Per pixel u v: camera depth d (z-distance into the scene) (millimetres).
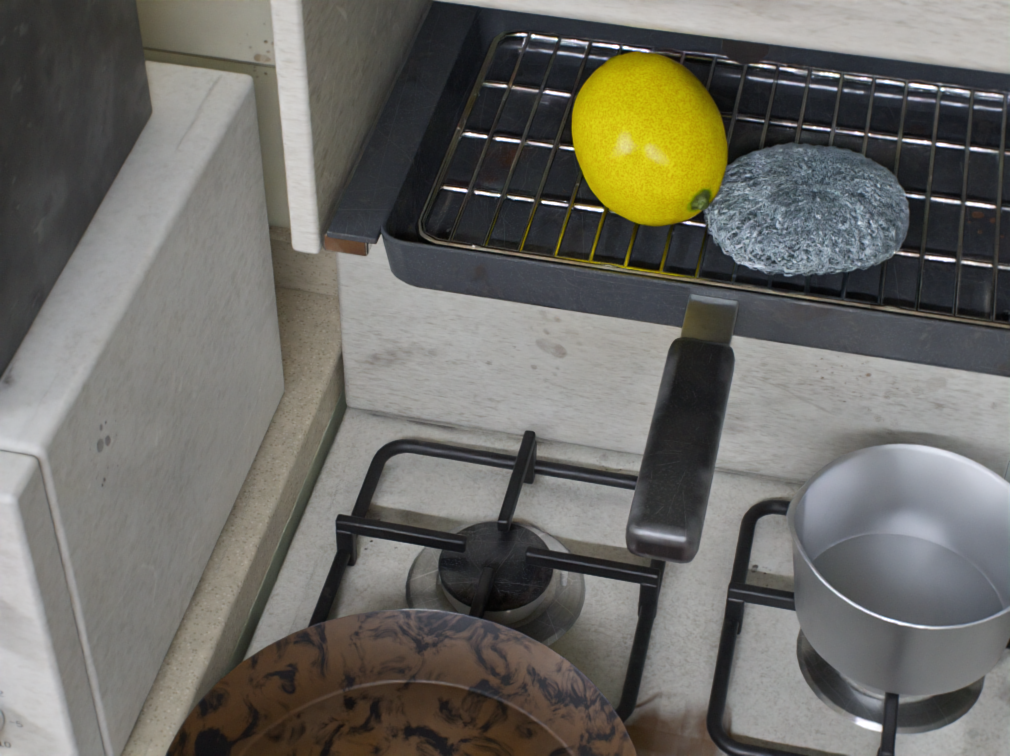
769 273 935
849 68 1075
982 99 1054
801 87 1086
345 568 1244
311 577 1254
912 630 1085
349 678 1127
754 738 1164
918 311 915
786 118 1068
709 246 984
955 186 1024
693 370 868
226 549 1215
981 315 947
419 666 1131
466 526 1285
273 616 1230
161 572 1099
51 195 961
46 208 957
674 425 841
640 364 1279
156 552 1085
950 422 1254
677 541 796
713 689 1172
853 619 1101
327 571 1258
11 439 903
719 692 1168
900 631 1088
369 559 1266
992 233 994
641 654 1190
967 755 1158
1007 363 907
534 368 1303
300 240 947
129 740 1107
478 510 1300
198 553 1163
